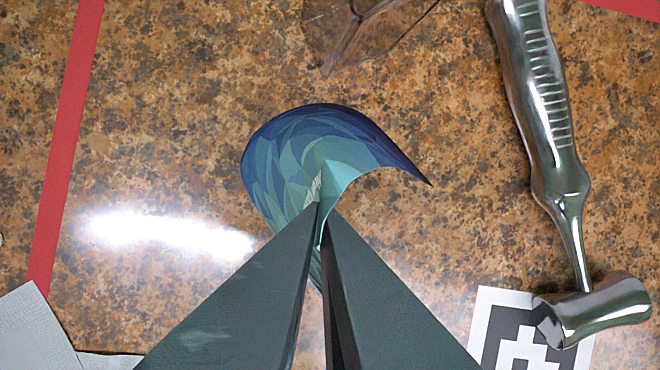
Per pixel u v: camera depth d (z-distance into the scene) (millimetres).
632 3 322
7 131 283
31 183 286
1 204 285
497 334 322
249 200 300
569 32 318
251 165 204
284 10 297
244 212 300
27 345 287
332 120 155
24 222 286
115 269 294
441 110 311
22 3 280
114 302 294
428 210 313
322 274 105
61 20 283
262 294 75
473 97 313
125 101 290
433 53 309
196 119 295
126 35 288
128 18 287
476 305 320
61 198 288
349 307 74
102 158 290
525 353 325
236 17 294
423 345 68
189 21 291
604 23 320
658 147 329
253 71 297
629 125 326
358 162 114
